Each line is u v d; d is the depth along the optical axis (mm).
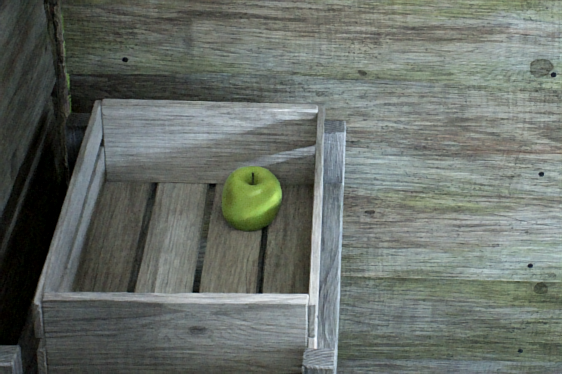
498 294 2115
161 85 1909
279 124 1803
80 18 1848
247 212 1742
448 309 2125
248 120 1798
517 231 2052
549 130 1963
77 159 1677
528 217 2041
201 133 1805
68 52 1870
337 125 1857
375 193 2013
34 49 1767
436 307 2123
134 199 1810
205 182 1845
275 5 1848
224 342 1496
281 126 1805
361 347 2152
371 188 2009
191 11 1848
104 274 1681
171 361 1506
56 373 1507
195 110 1786
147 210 1806
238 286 1674
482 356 2168
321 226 1798
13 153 1665
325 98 1927
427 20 1866
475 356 2168
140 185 1837
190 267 1700
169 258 1713
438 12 1861
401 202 2022
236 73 1904
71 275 1620
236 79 1909
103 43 1866
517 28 1876
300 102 1928
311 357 1476
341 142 1851
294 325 1489
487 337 2152
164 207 1799
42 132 1839
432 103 1936
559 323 2144
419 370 2189
